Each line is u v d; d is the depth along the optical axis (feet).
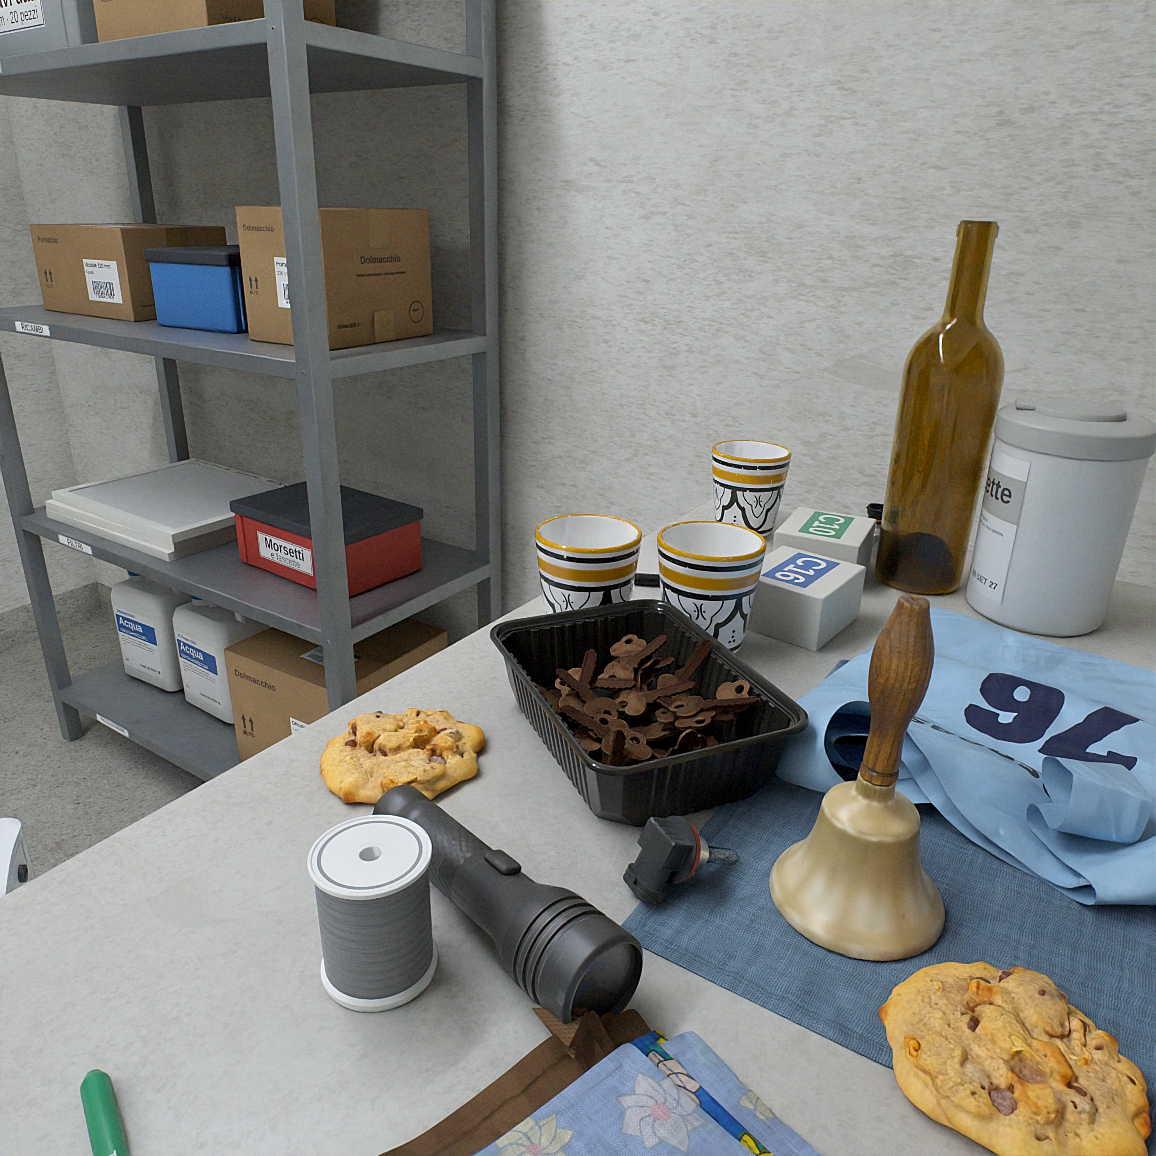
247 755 5.760
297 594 5.031
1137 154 3.330
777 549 2.471
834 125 3.882
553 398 5.151
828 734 1.676
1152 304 3.451
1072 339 3.640
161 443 7.486
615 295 4.728
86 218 7.101
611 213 4.594
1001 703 1.940
